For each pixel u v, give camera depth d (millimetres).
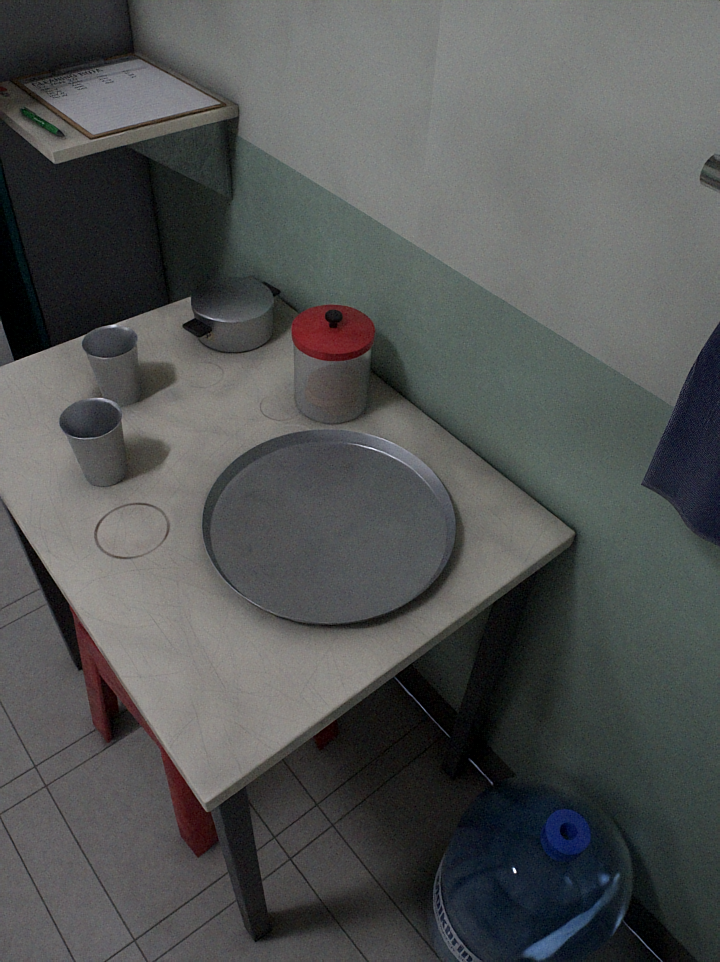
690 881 1094
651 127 644
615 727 1080
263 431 1056
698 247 662
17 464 988
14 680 1588
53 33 1209
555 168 745
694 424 646
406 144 894
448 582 889
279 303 1279
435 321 997
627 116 658
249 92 1099
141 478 982
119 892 1311
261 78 1060
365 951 1267
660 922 1213
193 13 1119
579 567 987
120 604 846
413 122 869
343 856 1378
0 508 1916
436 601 869
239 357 1170
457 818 1437
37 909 1280
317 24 918
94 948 1243
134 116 1078
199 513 945
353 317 1030
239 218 1288
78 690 1581
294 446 1032
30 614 1704
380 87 885
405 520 949
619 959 1268
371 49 867
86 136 1030
